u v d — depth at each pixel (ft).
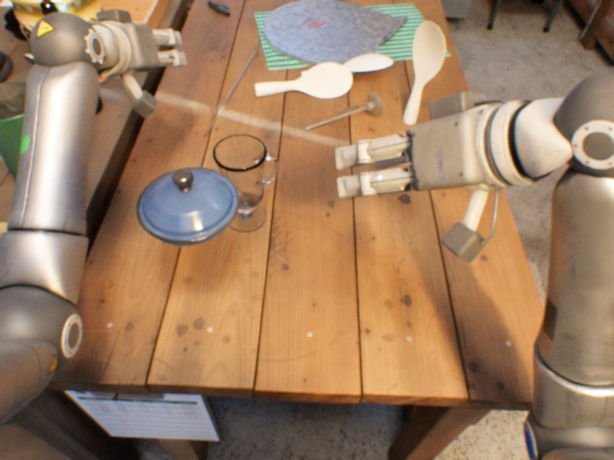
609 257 1.010
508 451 4.071
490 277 2.300
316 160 2.806
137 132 3.596
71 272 1.485
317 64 3.413
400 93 3.293
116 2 3.941
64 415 2.597
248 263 2.300
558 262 1.120
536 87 7.791
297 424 4.150
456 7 8.575
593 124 0.889
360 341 2.061
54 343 1.369
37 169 1.491
